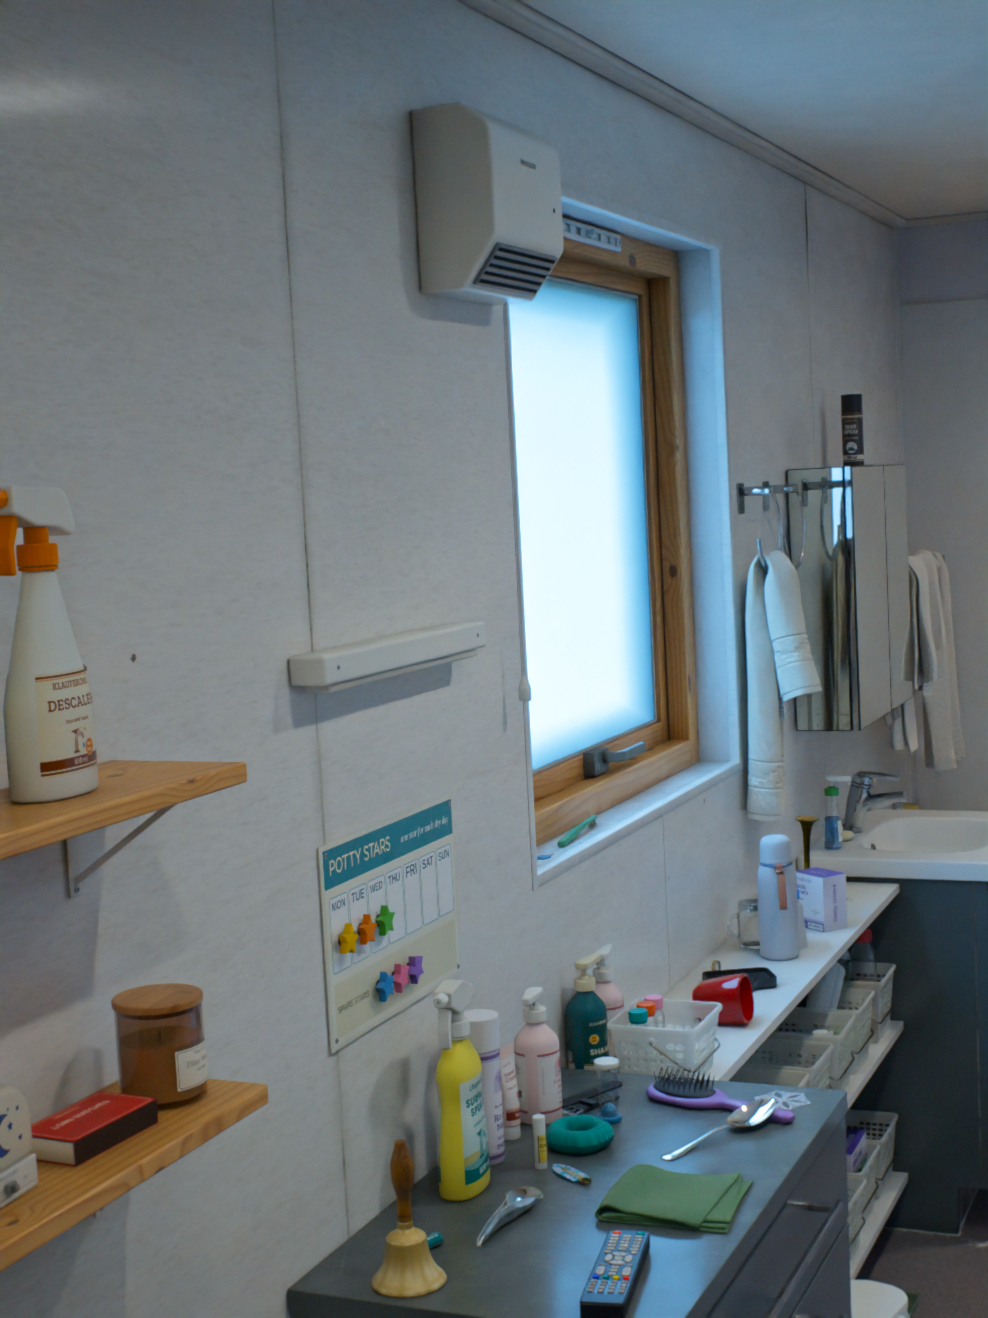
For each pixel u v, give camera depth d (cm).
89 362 172.3
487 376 256.2
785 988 322.9
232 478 195.1
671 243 347.0
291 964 205.5
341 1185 215.6
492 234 231.9
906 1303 307.3
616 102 305.5
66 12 169.4
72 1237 168.6
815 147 385.0
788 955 341.0
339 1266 208.6
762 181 387.8
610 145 302.7
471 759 250.2
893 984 402.5
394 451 229.9
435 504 240.6
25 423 163.6
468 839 249.1
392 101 230.2
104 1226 173.1
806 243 422.1
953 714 494.6
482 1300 198.0
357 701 220.3
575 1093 263.7
